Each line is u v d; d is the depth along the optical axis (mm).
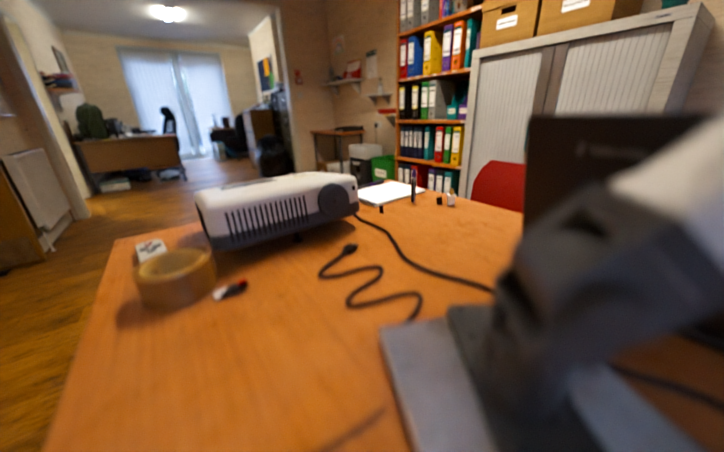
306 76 3901
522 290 224
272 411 237
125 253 531
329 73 3948
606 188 176
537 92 1584
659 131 228
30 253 1989
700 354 273
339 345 302
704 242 132
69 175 2789
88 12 4164
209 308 369
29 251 1983
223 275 444
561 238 180
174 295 364
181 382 267
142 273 376
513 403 199
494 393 209
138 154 4048
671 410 225
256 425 227
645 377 247
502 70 1715
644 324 145
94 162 3797
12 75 2409
